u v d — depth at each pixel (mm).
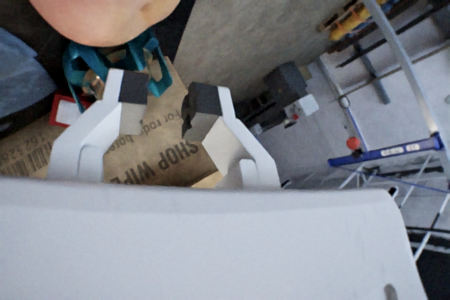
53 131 246
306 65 7606
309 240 59
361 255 65
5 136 224
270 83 6057
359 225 70
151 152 280
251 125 8137
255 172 73
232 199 56
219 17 2001
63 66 175
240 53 3336
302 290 51
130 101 68
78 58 179
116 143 269
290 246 56
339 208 70
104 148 73
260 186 71
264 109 7935
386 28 1841
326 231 63
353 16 2981
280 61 5145
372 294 62
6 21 115
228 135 80
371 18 3090
